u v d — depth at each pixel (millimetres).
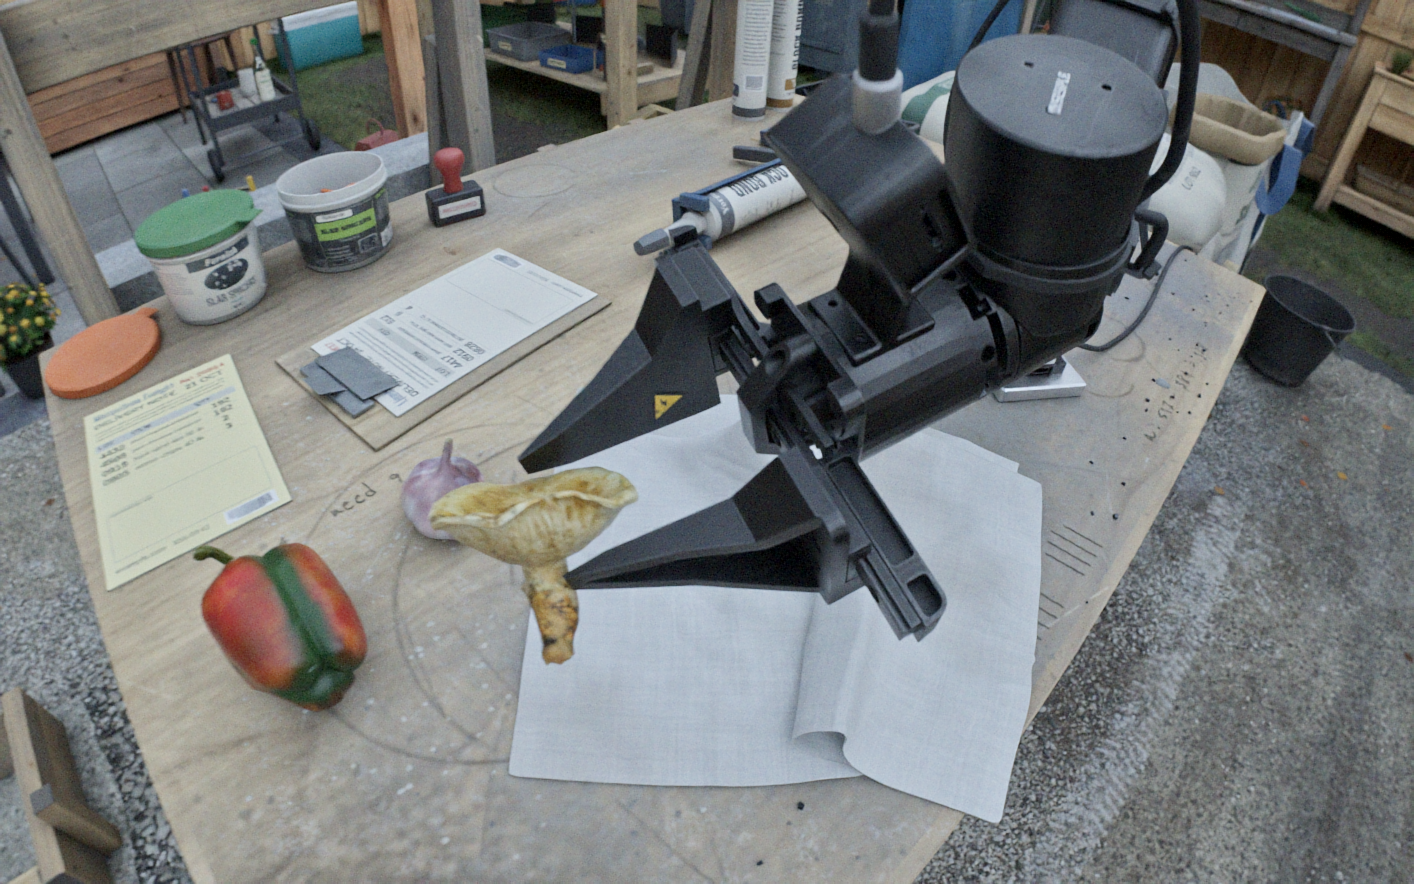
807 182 170
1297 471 1595
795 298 658
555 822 320
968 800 327
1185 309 684
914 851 310
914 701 365
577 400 245
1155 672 1193
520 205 794
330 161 699
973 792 330
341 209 639
